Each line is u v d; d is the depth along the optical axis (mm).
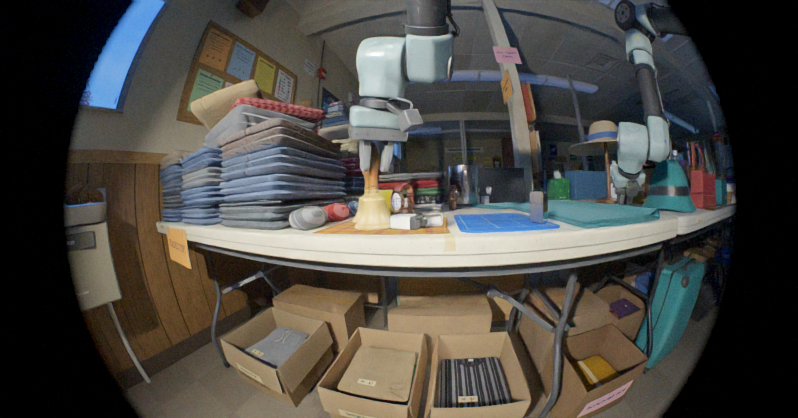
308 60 1782
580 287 781
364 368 631
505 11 1436
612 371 339
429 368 794
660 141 183
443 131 6356
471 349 723
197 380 418
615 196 683
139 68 272
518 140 1244
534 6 1105
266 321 855
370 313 1337
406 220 352
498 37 1193
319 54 1968
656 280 333
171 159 499
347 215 532
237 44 885
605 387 248
